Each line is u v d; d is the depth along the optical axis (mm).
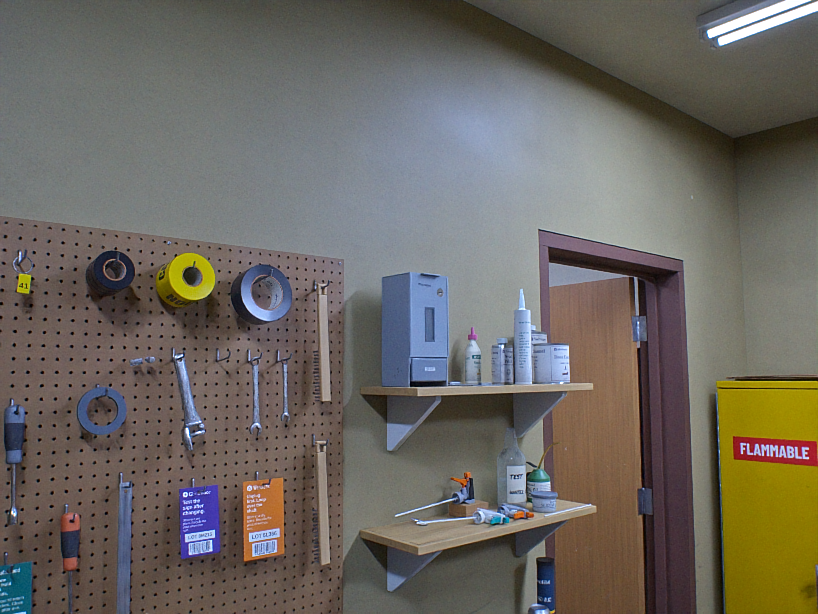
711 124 3243
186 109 1513
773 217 3257
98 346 1350
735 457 2870
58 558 1246
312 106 1739
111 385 1340
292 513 1577
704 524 2907
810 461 2640
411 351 1671
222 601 1448
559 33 2369
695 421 2922
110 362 1339
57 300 1284
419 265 1937
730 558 2856
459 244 2050
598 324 3170
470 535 1664
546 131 2385
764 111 3072
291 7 1721
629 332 3034
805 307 3120
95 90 1385
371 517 1755
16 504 1209
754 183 3338
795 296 3157
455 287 2024
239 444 1505
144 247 1402
